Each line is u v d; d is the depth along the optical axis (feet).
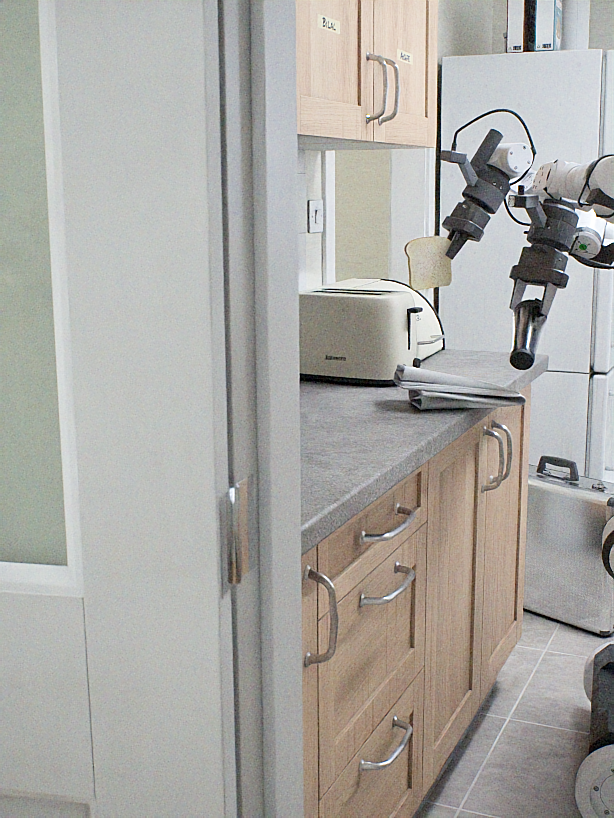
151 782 2.649
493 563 8.138
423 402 6.545
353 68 7.071
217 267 2.412
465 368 8.064
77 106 2.337
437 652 6.899
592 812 7.098
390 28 7.645
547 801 7.577
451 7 12.282
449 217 7.820
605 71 11.102
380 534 5.347
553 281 6.656
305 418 6.378
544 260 6.722
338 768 5.314
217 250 2.408
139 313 2.406
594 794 7.129
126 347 2.428
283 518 2.794
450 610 7.108
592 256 7.898
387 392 7.156
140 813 2.673
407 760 6.479
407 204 11.983
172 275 2.374
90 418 2.480
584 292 11.592
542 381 11.973
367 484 5.003
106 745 2.651
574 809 7.471
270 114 2.548
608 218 6.073
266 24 2.493
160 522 2.500
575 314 11.678
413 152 11.840
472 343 12.232
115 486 2.503
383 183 14.994
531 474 10.903
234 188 2.495
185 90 2.286
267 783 2.893
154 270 2.379
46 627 2.616
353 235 15.330
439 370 7.987
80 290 2.421
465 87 11.711
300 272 8.942
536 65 11.348
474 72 11.638
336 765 5.285
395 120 7.808
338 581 5.114
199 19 2.250
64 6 2.297
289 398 2.866
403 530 5.499
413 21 8.083
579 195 6.404
